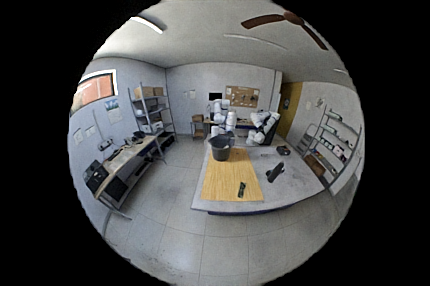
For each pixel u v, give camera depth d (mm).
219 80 2118
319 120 1361
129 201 861
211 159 970
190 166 1809
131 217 646
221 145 1098
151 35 420
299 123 2203
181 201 1113
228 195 592
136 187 1147
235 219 907
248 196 576
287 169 796
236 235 710
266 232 674
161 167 1708
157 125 1651
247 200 547
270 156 1024
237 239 660
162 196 1131
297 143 2313
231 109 2566
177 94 2387
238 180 717
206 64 1871
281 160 942
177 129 3118
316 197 841
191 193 1255
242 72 1931
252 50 1073
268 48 857
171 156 2079
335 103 701
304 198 451
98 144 558
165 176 1507
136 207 827
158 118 2004
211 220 900
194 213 972
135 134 1286
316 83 1151
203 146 2558
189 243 597
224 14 294
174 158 2016
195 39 819
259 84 2059
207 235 717
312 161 1409
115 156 792
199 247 566
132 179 1133
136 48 530
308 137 1760
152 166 1700
